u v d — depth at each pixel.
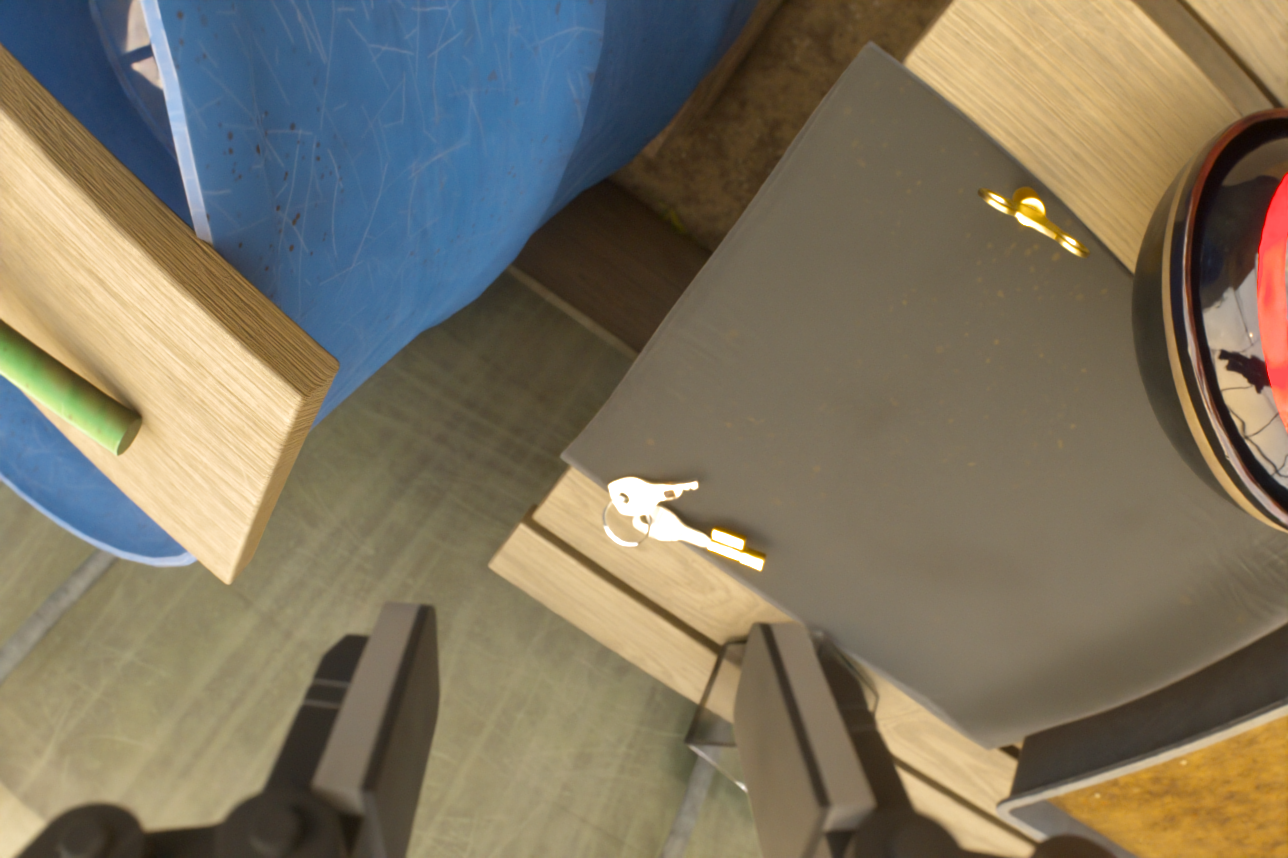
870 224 0.269
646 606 0.495
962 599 0.374
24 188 0.151
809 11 0.836
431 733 0.102
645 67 0.415
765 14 0.782
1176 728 0.314
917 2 0.778
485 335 0.888
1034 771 0.388
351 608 0.633
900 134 0.243
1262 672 0.285
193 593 0.569
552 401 0.880
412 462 0.746
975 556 0.352
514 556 0.513
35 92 0.144
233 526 0.219
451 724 0.617
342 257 0.230
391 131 0.219
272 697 0.556
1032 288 0.258
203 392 0.173
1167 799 0.362
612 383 0.943
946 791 0.520
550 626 0.717
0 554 0.495
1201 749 0.324
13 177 0.151
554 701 0.674
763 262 0.297
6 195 0.157
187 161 0.144
